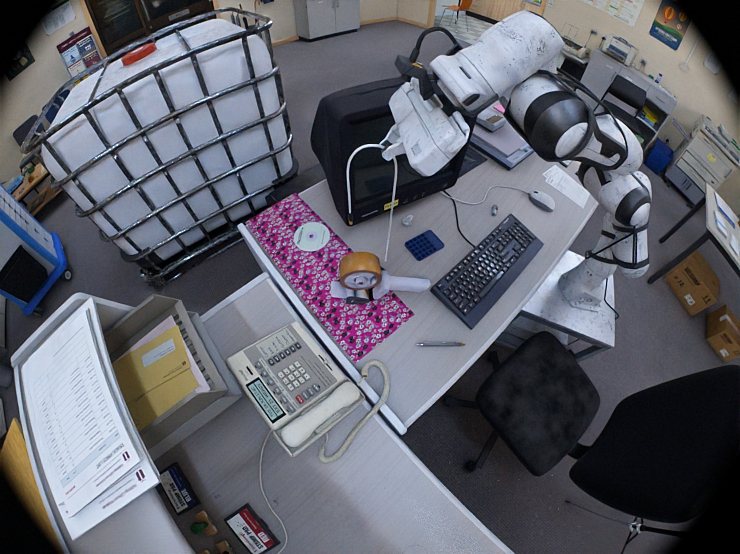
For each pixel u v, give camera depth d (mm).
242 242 1788
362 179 752
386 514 530
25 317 1444
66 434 273
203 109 1043
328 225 956
